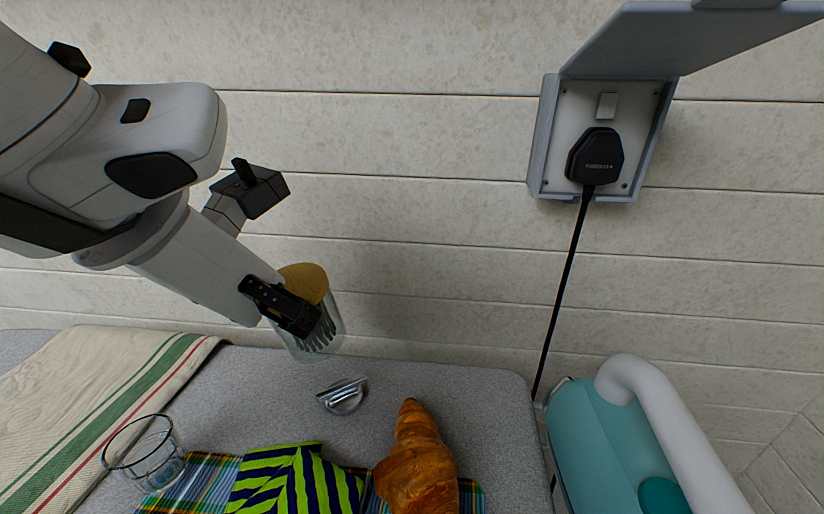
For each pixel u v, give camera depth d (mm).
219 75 351
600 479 263
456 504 252
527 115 342
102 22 337
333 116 361
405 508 248
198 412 355
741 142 335
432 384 392
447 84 334
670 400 235
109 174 143
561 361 516
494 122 348
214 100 176
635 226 391
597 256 417
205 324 555
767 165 343
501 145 359
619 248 408
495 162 369
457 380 398
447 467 263
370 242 440
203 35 334
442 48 319
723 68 305
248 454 313
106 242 187
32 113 128
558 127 303
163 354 415
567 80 277
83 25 340
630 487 246
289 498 273
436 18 307
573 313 466
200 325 557
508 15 301
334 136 372
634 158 310
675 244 398
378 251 445
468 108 344
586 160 294
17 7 337
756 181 352
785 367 478
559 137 307
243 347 442
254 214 250
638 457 265
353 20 314
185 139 148
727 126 329
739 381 501
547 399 360
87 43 348
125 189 151
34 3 334
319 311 322
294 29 323
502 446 327
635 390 261
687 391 522
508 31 307
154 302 539
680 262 409
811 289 410
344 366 414
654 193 369
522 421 352
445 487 254
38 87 131
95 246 187
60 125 136
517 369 535
